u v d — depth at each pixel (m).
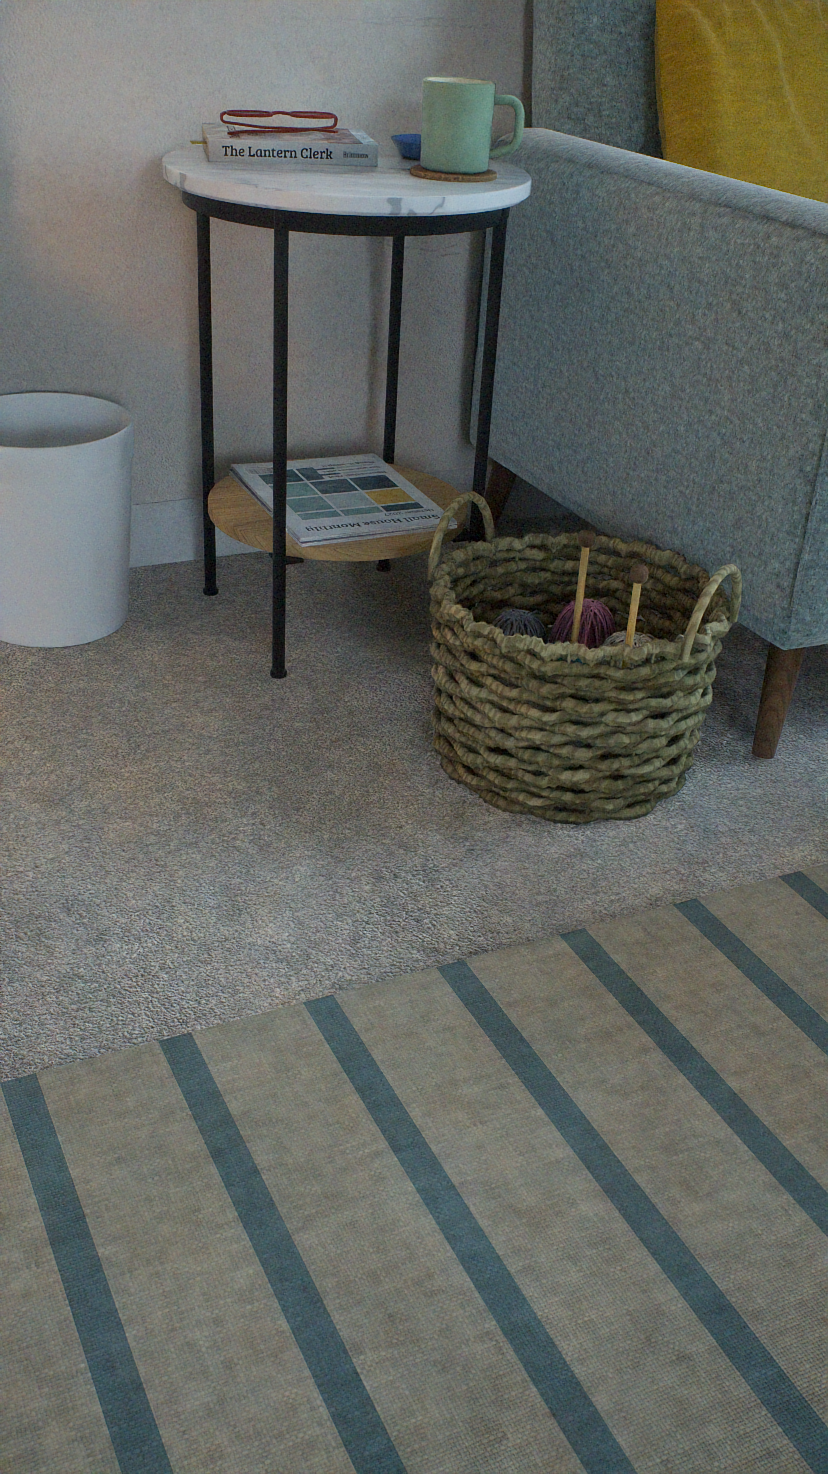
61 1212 1.016
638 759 1.481
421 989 1.251
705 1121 1.129
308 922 1.335
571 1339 0.946
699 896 1.405
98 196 1.793
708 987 1.275
